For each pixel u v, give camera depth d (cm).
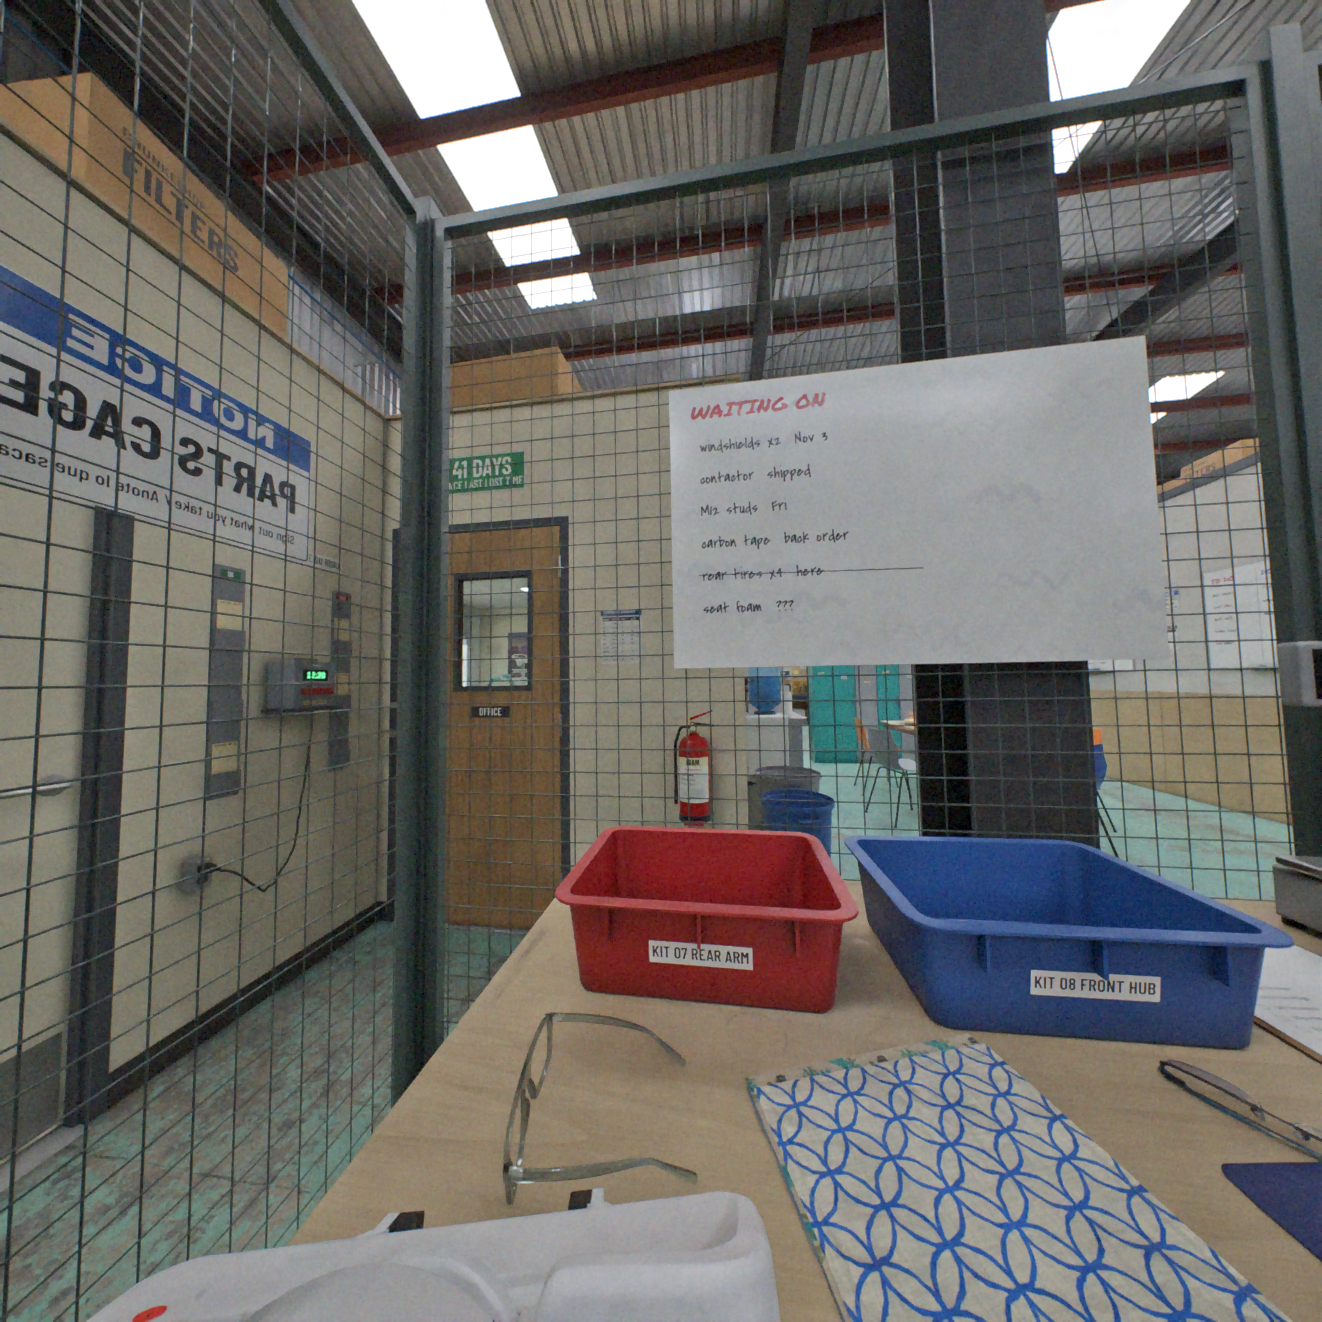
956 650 83.6
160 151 162.4
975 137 89.3
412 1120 37.9
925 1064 42.1
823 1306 26.3
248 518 67.1
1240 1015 43.2
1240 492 387.8
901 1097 38.8
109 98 148.2
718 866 72.6
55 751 128.1
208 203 178.4
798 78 315.3
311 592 203.0
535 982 55.1
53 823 127.4
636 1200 31.8
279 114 372.3
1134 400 81.1
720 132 396.9
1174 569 446.0
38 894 124.4
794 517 89.4
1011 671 86.6
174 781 151.1
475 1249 13.9
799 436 90.0
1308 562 76.0
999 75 92.5
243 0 306.7
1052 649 81.1
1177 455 984.3
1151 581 79.3
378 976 191.6
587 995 52.6
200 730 158.9
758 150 410.4
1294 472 76.9
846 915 47.3
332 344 510.7
